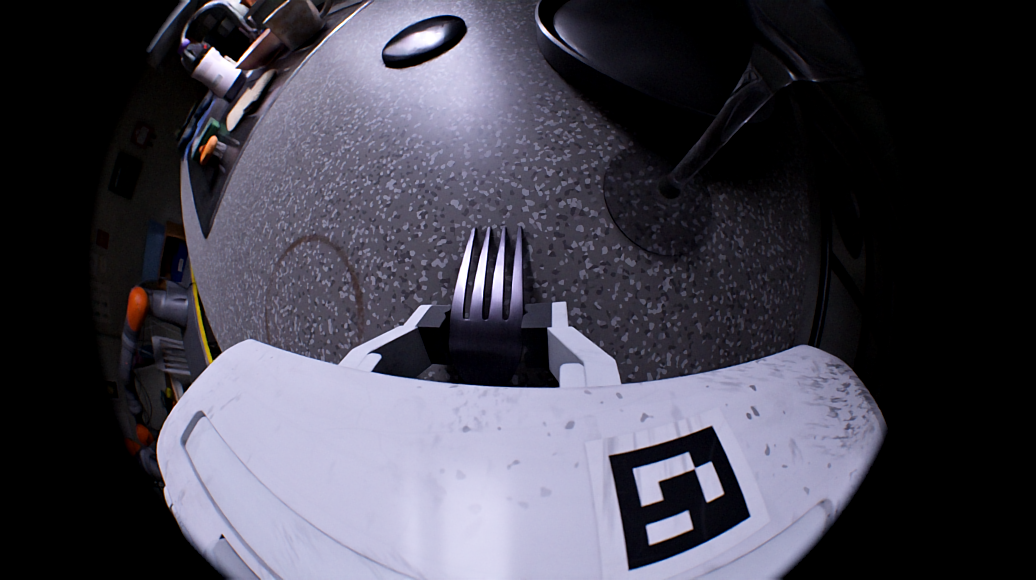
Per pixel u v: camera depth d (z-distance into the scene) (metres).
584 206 0.109
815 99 0.096
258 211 0.150
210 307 0.152
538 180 0.114
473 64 0.135
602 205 0.108
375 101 0.143
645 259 0.101
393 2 0.186
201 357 0.538
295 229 0.136
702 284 0.095
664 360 0.093
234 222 0.159
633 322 0.098
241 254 0.147
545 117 0.119
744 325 0.087
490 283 0.110
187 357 0.584
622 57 0.103
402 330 0.082
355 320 0.117
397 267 0.118
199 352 0.546
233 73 0.219
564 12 0.116
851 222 0.086
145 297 0.321
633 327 0.098
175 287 0.552
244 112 0.209
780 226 0.089
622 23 0.108
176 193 0.880
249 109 0.208
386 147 0.132
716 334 0.090
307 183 0.141
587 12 0.114
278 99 0.186
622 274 0.102
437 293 0.113
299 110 0.165
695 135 0.099
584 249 0.106
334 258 0.126
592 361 0.057
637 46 0.103
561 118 0.118
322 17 0.206
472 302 0.091
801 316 0.108
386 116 0.138
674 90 0.095
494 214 0.115
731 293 0.091
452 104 0.130
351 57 0.167
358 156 0.135
